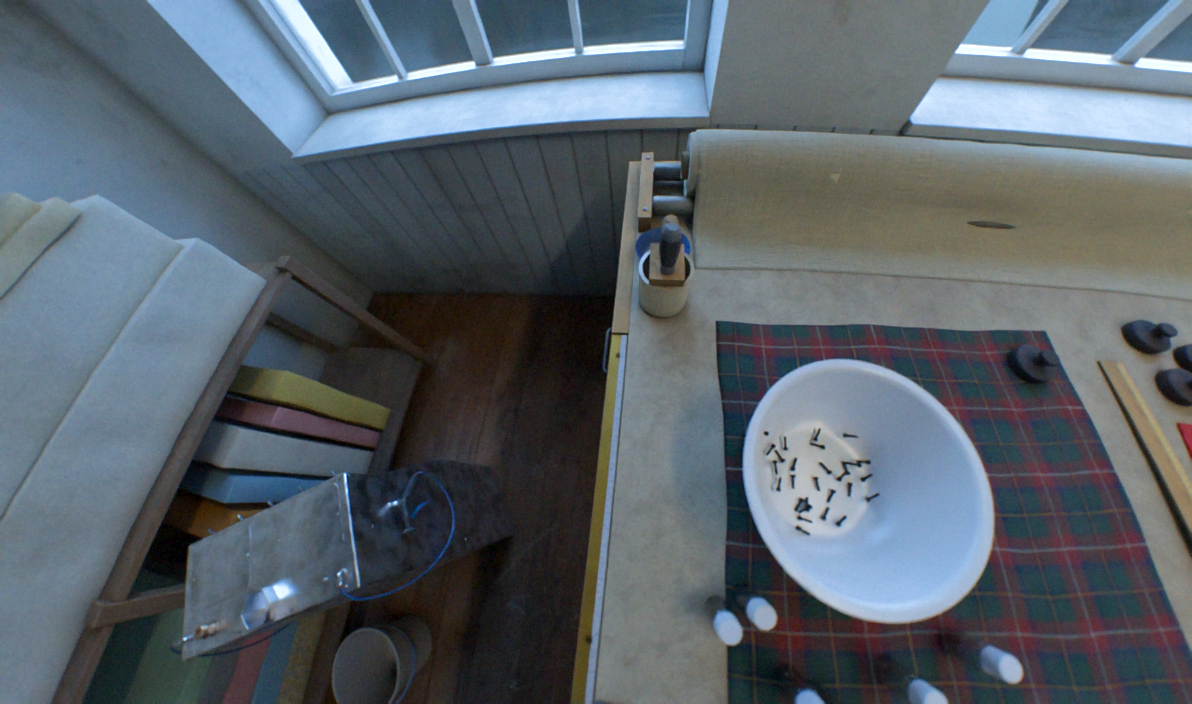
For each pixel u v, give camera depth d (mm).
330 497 592
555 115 865
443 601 1181
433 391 1592
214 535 581
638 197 779
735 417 528
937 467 381
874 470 456
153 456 617
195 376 696
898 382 394
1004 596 367
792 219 661
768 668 377
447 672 1071
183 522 797
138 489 589
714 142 600
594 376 1529
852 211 626
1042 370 467
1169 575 340
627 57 897
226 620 507
